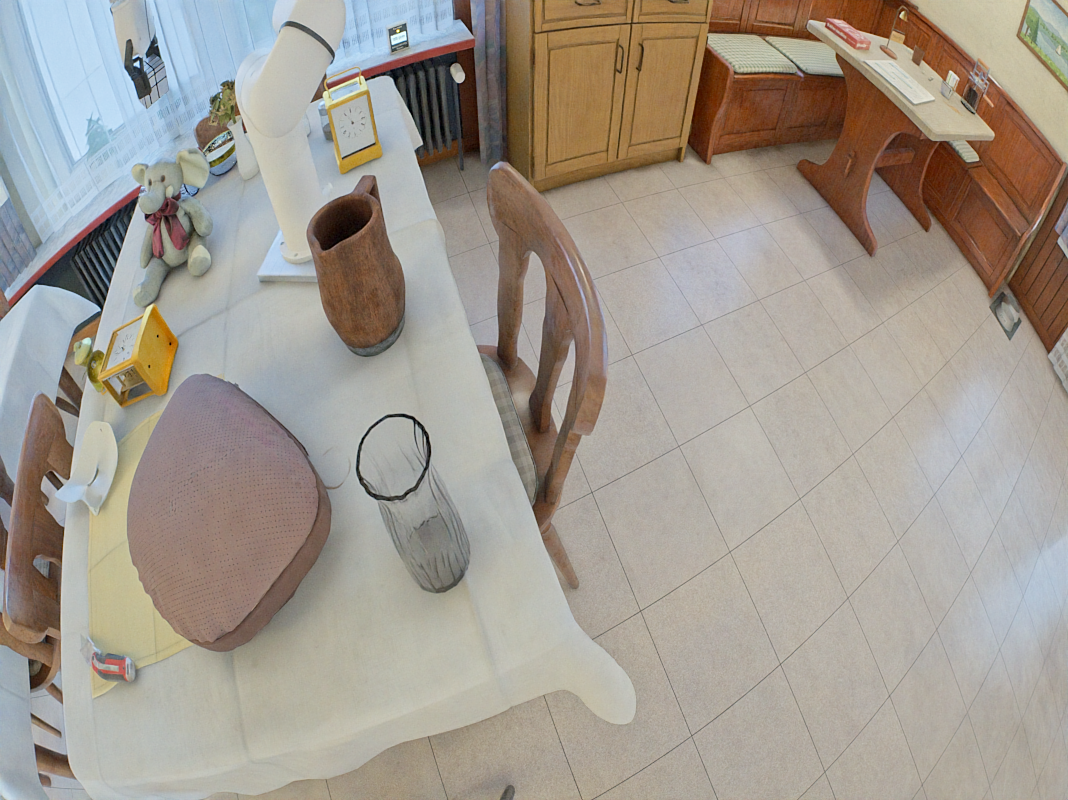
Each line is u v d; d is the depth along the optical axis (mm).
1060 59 1076
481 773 999
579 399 611
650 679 1125
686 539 1316
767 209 2110
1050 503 1292
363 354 655
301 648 460
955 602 1150
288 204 668
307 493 463
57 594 650
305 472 478
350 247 525
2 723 299
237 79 517
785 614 1196
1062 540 1185
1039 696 870
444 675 461
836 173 2069
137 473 419
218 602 381
